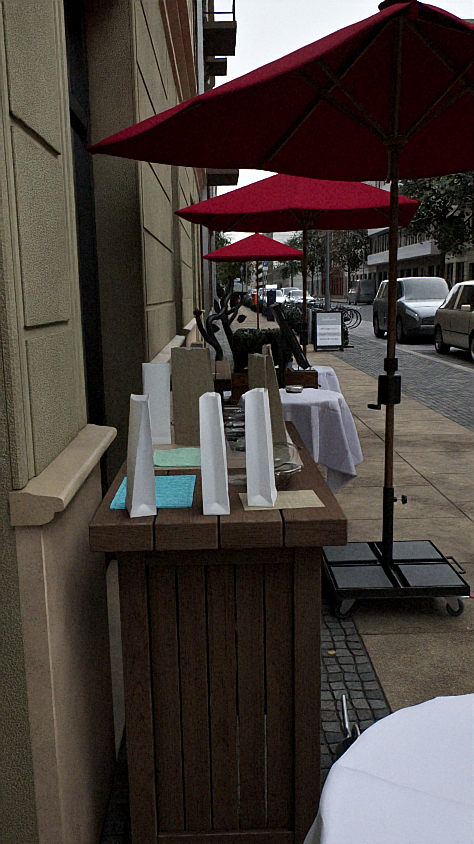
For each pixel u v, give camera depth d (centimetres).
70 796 149.8
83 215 334.1
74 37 320.5
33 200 141.2
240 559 153.6
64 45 174.9
